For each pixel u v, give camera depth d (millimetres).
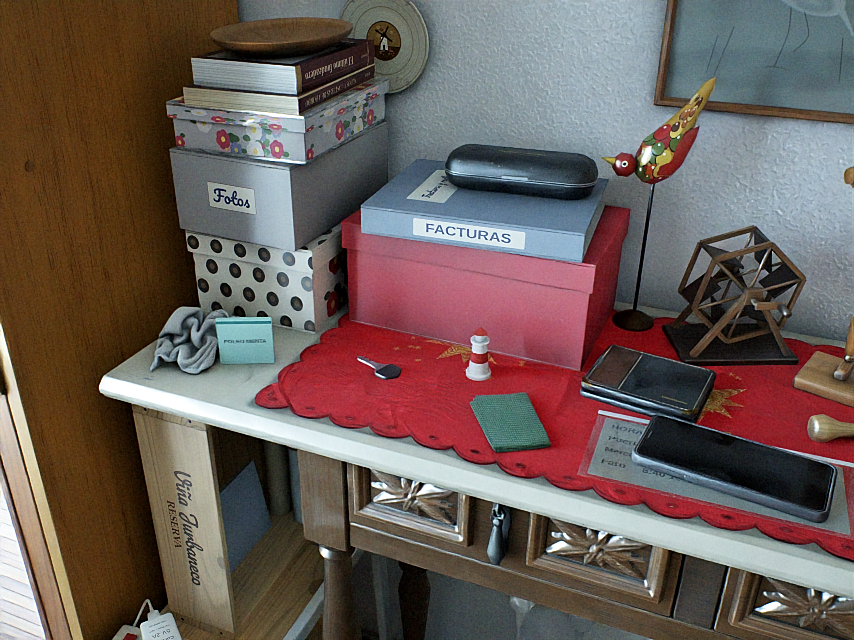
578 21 866
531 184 826
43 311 799
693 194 897
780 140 840
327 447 719
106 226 857
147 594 1048
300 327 890
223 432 1056
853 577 581
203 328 848
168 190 939
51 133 768
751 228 828
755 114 827
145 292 935
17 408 801
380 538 837
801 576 589
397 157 1017
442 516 781
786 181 855
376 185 966
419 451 702
